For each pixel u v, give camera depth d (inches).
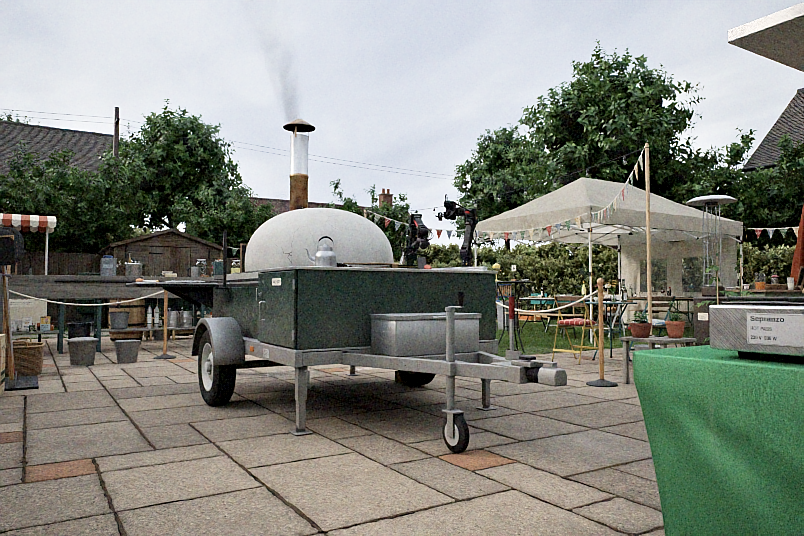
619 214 407.53
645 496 98.47
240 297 187.13
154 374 245.33
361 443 133.10
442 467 114.88
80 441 134.81
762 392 32.86
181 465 116.11
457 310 165.67
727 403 34.53
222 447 129.48
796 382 31.39
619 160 756.25
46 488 102.37
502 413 166.05
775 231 666.52
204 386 180.56
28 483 105.03
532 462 118.24
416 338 140.50
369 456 122.64
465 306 167.17
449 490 101.39
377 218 471.70
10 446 130.41
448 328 127.42
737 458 34.31
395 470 113.45
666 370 37.79
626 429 146.78
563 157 755.43
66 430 145.54
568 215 407.54
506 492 100.49
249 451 126.25
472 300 168.54
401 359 135.17
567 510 92.40
